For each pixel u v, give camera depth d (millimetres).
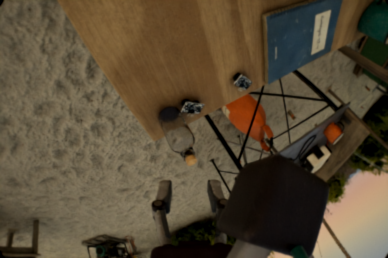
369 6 319
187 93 315
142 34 215
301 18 271
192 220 3779
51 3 592
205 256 99
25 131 934
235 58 301
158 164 1788
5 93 733
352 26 354
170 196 181
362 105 3852
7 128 856
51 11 613
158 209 155
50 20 635
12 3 530
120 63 230
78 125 1113
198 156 1976
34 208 1482
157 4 194
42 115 933
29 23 600
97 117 1141
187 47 254
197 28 238
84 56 841
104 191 1754
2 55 625
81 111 1056
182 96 315
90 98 1027
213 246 107
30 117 896
